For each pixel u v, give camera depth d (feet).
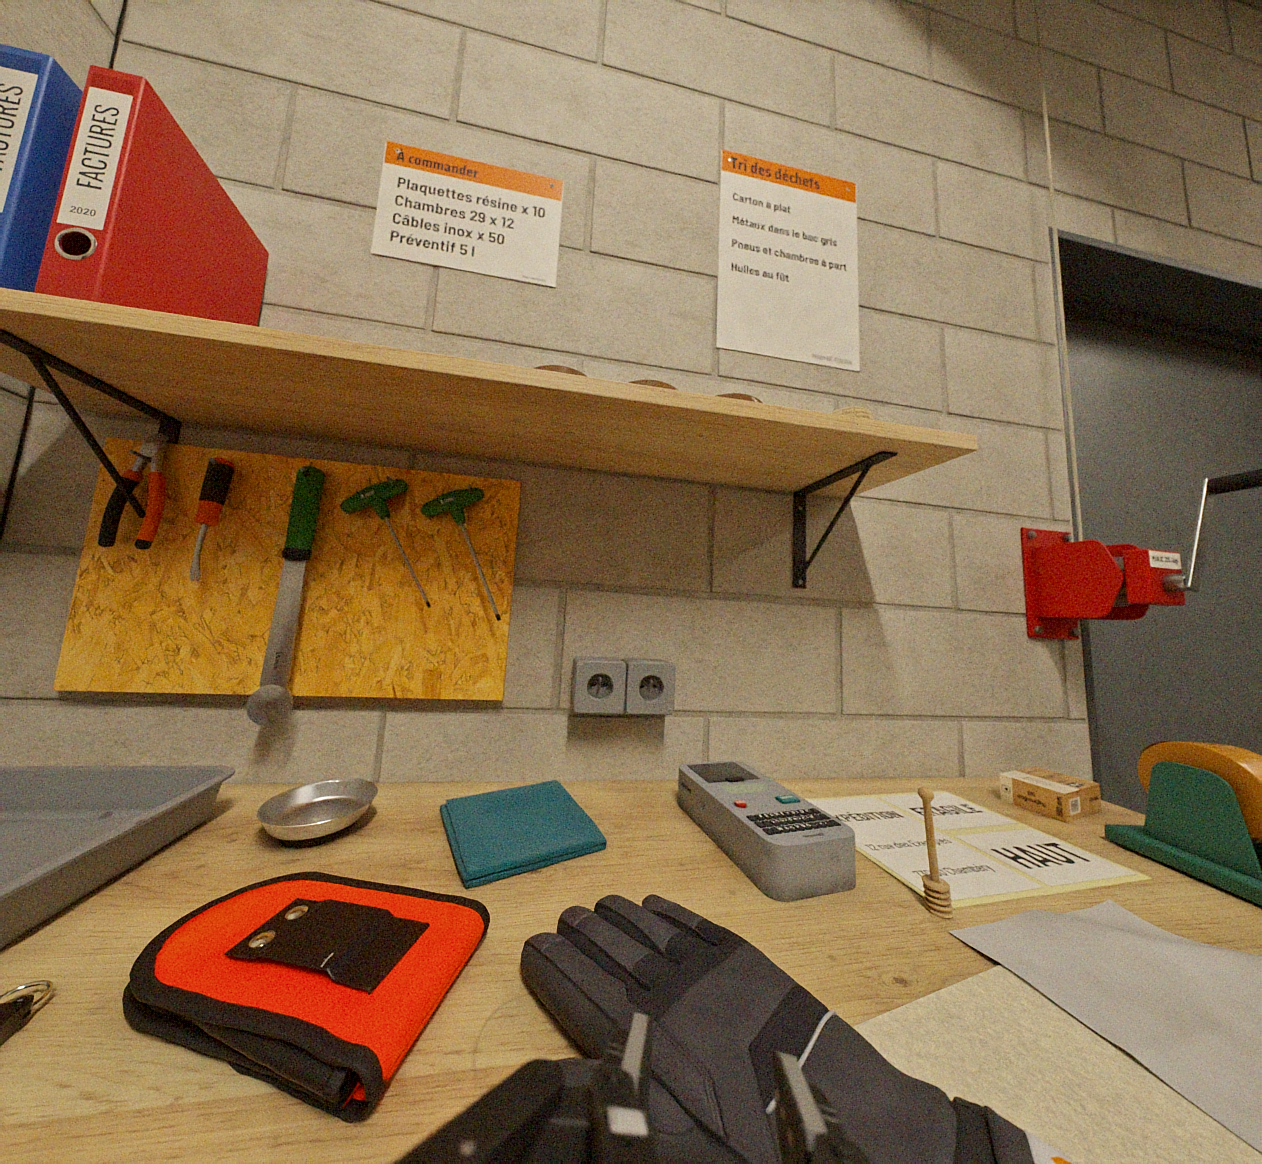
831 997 0.874
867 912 1.142
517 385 1.360
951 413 2.553
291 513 1.714
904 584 2.359
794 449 1.733
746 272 2.394
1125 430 3.481
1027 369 2.694
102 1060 0.681
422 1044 0.734
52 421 1.734
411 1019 0.714
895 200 2.659
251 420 1.755
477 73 2.248
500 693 1.869
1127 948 1.001
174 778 1.443
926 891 1.166
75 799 1.383
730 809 1.385
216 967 0.793
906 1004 0.855
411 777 1.818
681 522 2.168
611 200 2.304
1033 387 2.686
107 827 1.316
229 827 1.377
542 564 2.018
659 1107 0.567
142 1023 0.722
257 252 1.847
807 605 2.241
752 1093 0.563
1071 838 1.637
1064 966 0.987
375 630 1.809
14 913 0.877
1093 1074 0.737
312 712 1.782
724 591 2.165
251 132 2.005
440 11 2.252
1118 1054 0.776
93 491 1.731
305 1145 0.590
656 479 2.177
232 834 1.338
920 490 2.447
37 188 1.239
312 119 2.064
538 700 1.948
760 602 2.195
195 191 1.501
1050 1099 0.693
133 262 1.297
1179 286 3.212
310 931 0.855
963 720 2.336
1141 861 1.494
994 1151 0.495
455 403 1.505
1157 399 3.586
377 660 1.798
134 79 1.281
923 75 2.824
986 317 2.685
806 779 2.102
